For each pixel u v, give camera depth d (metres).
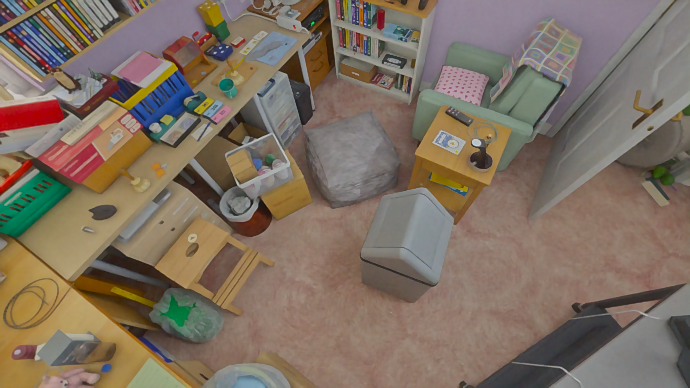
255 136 2.383
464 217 2.118
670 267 1.893
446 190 2.026
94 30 1.398
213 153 2.162
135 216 1.448
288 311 1.872
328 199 2.122
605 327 1.480
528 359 1.505
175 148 1.603
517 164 2.307
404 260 1.163
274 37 2.017
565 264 1.932
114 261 2.081
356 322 1.824
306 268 1.996
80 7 1.321
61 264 1.320
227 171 2.081
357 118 2.156
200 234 1.609
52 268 1.321
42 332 1.170
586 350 1.425
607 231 2.023
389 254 1.205
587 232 2.026
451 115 1.755
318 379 1.691
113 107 1.405
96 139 1.345
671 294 1.169
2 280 1.271
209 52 1.949
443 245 1.337
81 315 1.194
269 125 2.166
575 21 1.729
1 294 1.250
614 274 1.889
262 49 1.955
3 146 1.195
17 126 1.258
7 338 1.166
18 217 1.359
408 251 1.163
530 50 1.553
